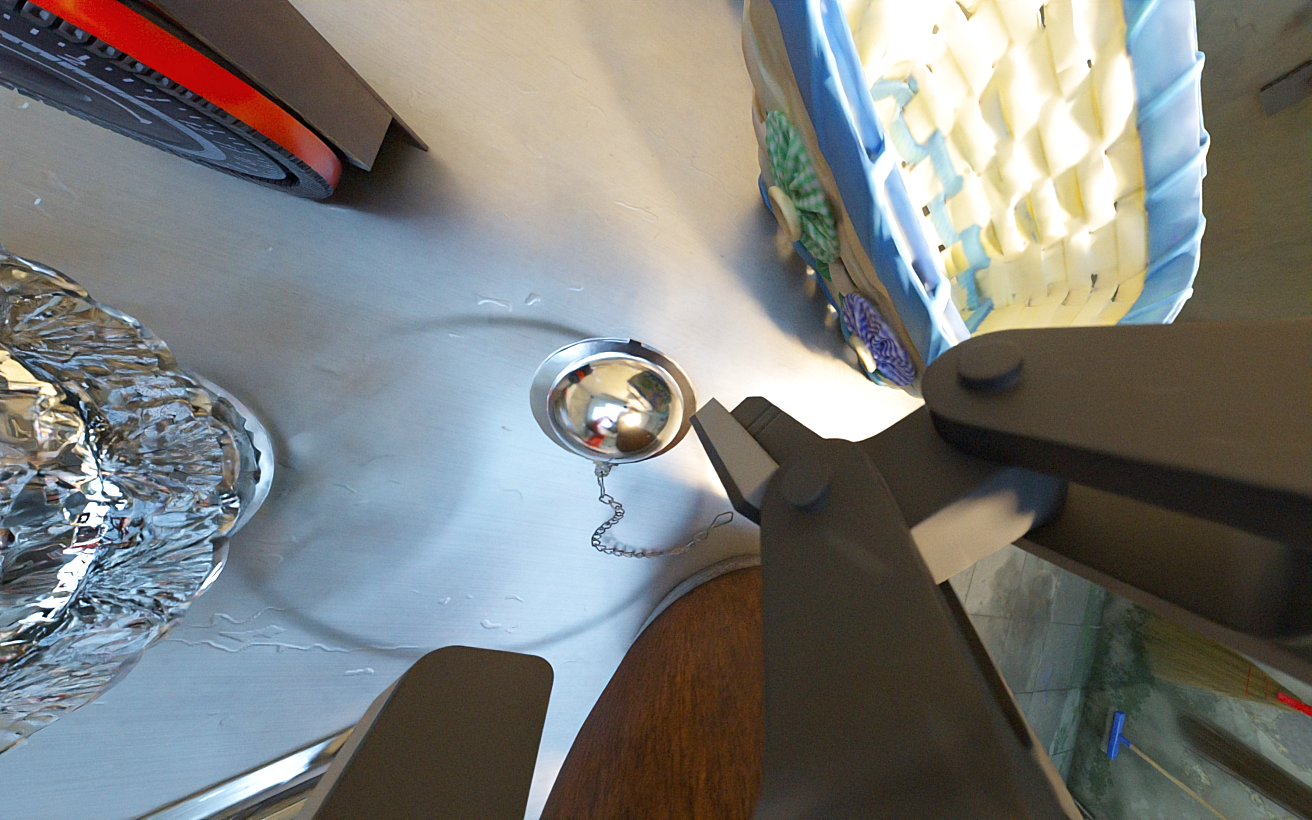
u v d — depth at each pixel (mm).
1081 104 126
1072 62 120
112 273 83
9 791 80
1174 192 121
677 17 139
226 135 71
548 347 124
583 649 133
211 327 90
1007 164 152
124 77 59
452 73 109
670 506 146
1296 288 329
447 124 109
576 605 132
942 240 193
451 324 112
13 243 77
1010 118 141
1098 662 1903
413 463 109
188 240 88
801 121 78
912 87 154
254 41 67
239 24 65
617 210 132
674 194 142
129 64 57
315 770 101
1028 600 1581
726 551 159
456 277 112
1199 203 119
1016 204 161
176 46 60
